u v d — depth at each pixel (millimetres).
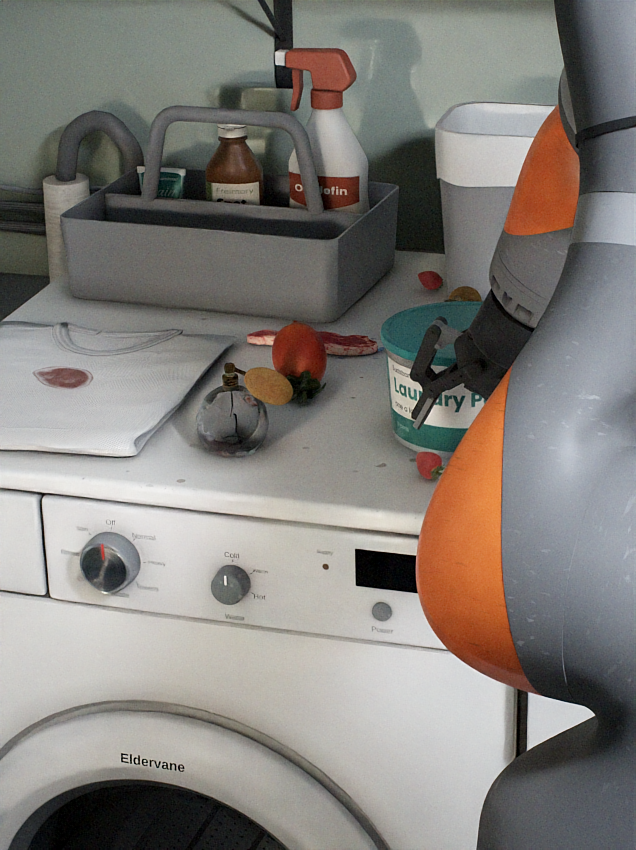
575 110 1369
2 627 2082
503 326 1811
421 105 2644
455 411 1977
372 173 2700
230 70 2705
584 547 1290
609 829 1348
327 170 2426
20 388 2172
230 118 2405
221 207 2458
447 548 1351
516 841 1394
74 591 2033
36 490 2006
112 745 2040
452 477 1367
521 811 1398
